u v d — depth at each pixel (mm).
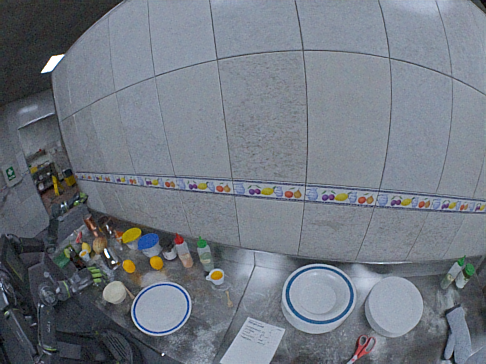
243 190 701
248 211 738
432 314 348
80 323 1183
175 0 423
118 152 859
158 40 522
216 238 882
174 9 444
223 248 858
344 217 602
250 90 523
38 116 2252
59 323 1096
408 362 243
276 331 542
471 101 209
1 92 1008
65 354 800
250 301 675
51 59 1298
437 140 349
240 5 391
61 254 930
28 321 367
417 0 149
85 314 1296
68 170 4543
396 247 565
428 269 506
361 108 429
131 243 1012
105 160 934
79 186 1242
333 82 427
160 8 450
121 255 955
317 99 468
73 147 1035
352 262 645
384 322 410
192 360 462
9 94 1269
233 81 526
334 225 632
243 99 544
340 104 449
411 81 319
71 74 738
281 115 529
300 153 562
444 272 467
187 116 636
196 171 736
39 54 991
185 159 728
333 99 450
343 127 476
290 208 666
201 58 518
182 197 832
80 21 909
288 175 611
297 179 606
